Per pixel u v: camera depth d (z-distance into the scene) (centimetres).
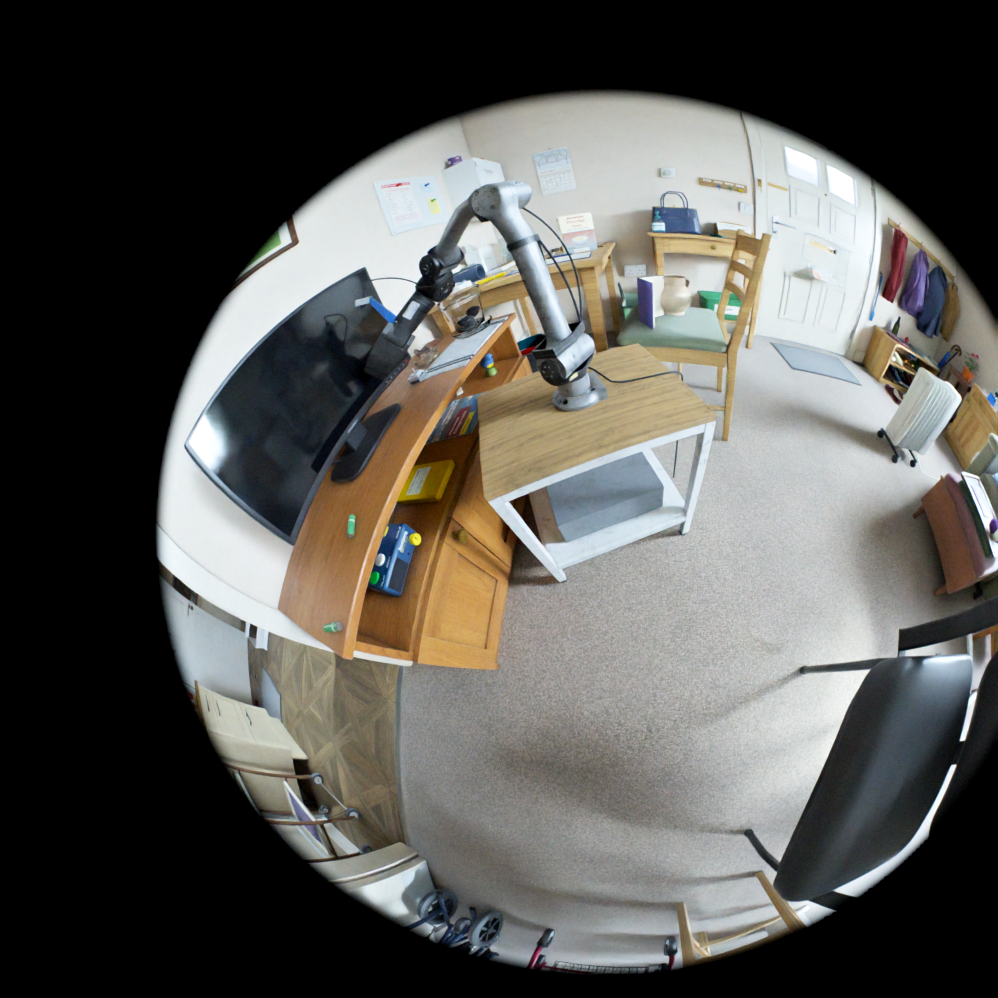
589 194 75.5
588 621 84.2
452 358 61.3
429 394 53.2
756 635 74.2
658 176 58.3
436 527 56.8
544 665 79.2
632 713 69.4
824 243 65.7
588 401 52.0
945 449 91.3
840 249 62.5
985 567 28.2
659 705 69.5
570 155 43.3
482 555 71.8
